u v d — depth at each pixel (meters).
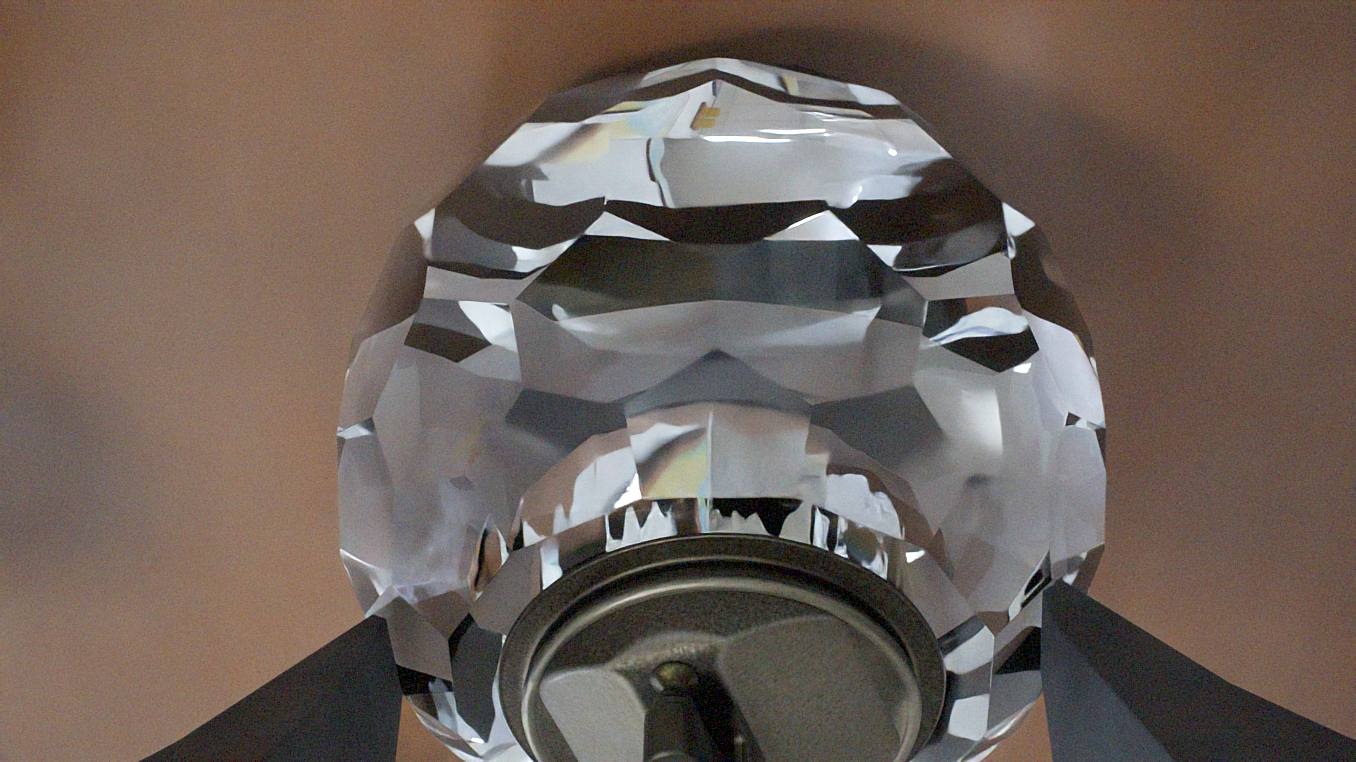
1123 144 0.289
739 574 0.239
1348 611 0.340
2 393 0.316
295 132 0.289
